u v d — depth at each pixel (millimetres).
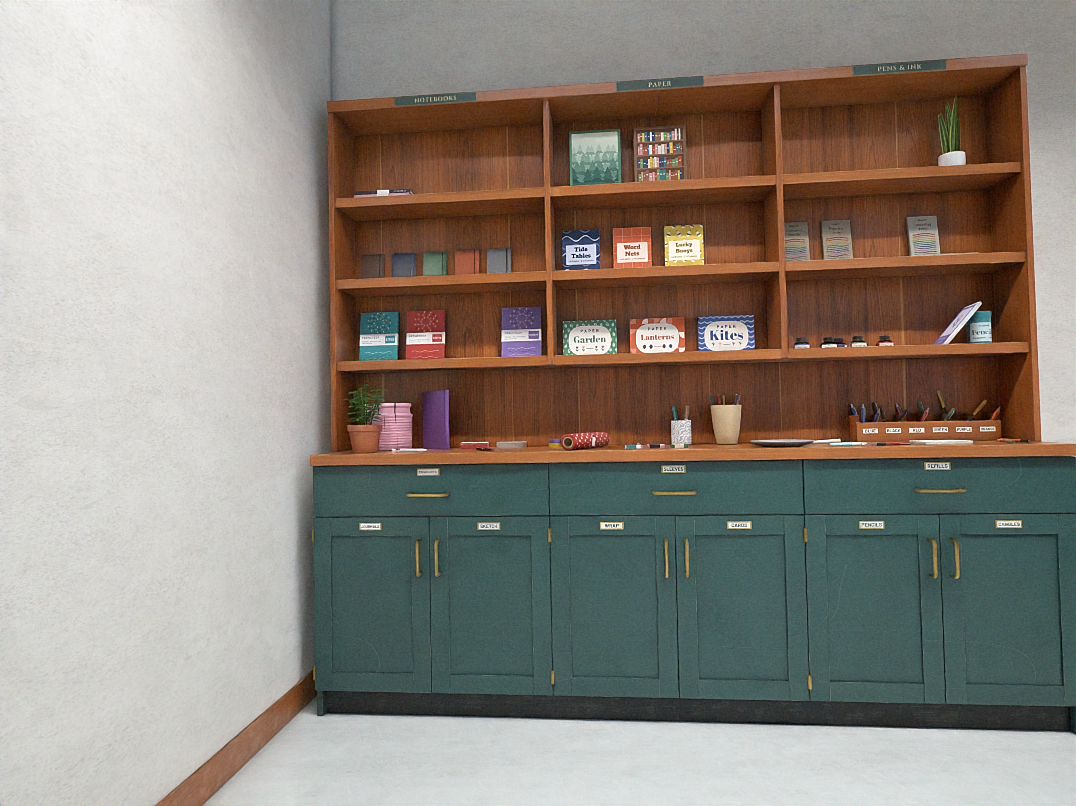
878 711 2158
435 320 2634
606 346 2563
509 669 2236
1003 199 2387
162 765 1637
